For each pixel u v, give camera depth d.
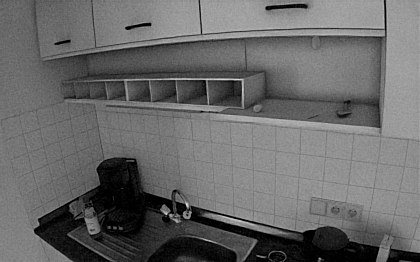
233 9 0.754
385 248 0.912
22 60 1.263
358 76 0.907
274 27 0.712
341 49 0.911
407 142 0.887
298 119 0.790
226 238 1.289
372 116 0.771
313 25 0.660
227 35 0.793
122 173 1.339
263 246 1.207
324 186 1.099
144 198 1.588
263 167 1.220
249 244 1.234
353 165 1.015
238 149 1.259
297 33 0.693
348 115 0.796
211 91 1.014
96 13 1.027
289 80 1.040
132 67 1.422
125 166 1.367
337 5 0.616
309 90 1.012
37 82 1.355
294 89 1.040
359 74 0.903
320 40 0.940
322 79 0.976
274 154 1.177
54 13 1.173
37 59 1.336
